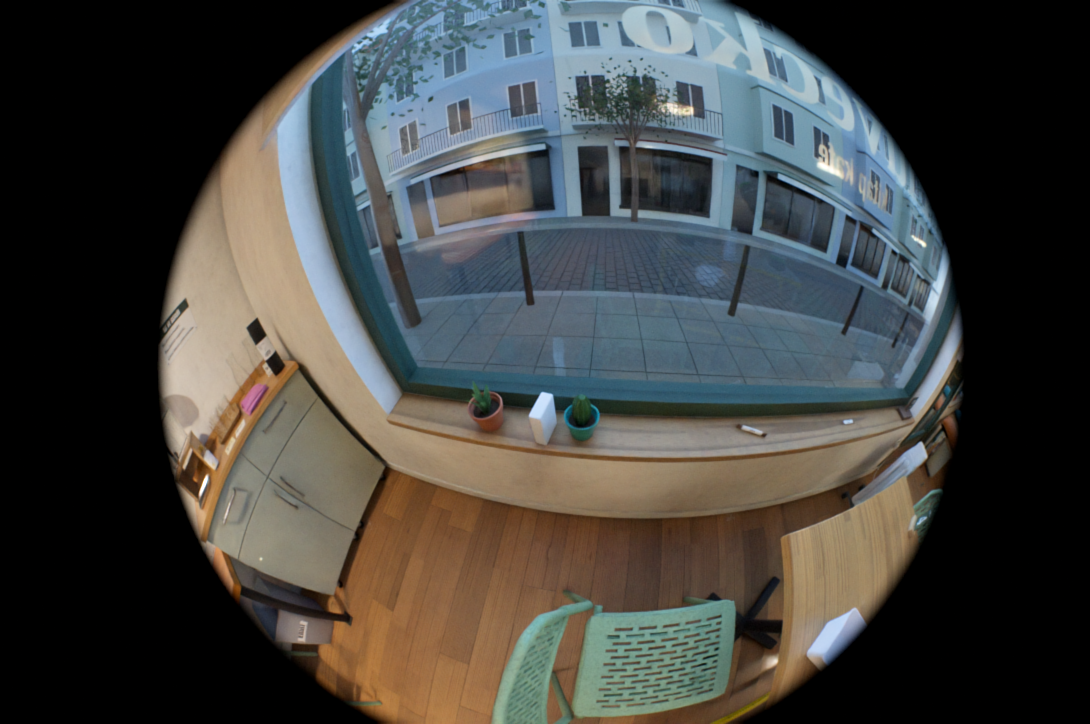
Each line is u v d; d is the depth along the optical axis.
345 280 0.492
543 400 0.568
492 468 0.798
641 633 0.338
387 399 0.706
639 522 0.952
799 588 0.158
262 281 0.383
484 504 1.071
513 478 0.828
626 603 0.665
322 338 0.506
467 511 1.038
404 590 0.667
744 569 0.643
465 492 1.093
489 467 0.798
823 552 0.184
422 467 1.014
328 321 0.456
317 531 0.553
